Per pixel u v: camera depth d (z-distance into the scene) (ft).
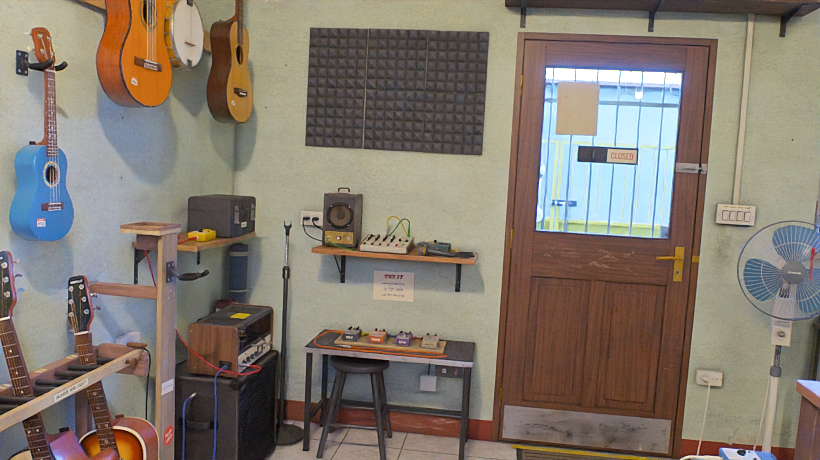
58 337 7.134
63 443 6.049
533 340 11.210
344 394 11.699
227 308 9.992
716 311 10.709
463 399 10.201
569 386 11.166
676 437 10.961
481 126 10.915
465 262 10.222
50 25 6.672
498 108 10.929
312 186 11.471
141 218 8.688
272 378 10.231
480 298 11.227
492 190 11.052
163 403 7.464
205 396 8.875
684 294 10.764
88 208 7.532
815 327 10.455
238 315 9.586
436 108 10.982
